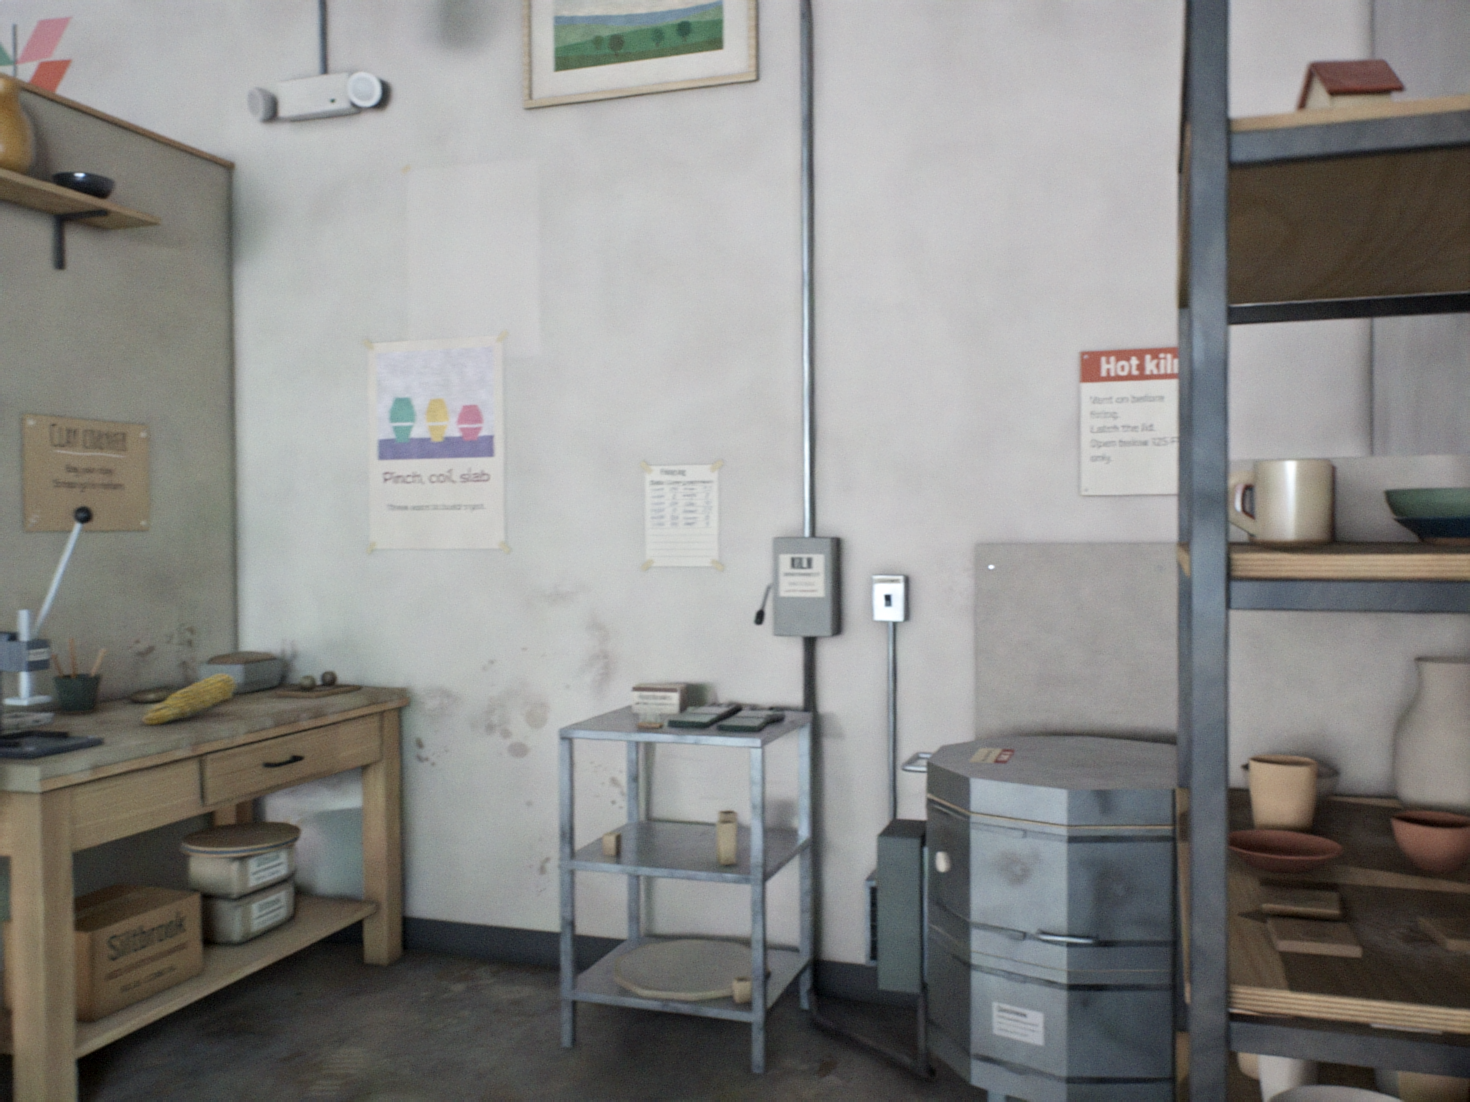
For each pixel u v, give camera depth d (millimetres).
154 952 2965
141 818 2817
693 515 3513
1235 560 1052
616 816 3609
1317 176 1154
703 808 3525
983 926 2401
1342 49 2978
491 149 3691
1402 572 1013
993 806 2385
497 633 3718
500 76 3677
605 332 3589
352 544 3869
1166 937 2303
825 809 3414
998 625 3245
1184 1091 1671
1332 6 2983
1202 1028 1039
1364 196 1225
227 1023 3269
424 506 3784
